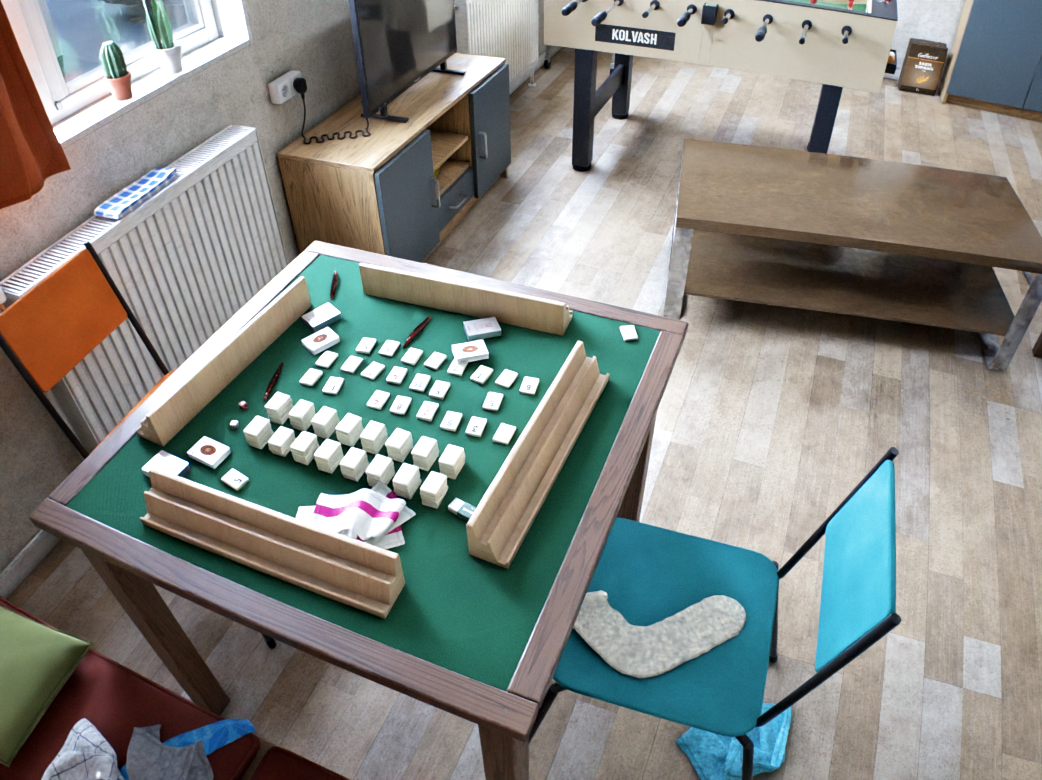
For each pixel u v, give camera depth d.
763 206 2.389
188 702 1.205
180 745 1.137
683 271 2.468
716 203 2.404
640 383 1.326
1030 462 2.145
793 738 1.582
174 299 2.065
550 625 0.985
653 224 3.160
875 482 1.117
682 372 2.472
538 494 1.139
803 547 1.308
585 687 1.229
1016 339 2.343
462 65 3.063
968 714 1.595
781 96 4.216
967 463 2.151
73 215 1.811
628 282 2.851
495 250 3.030
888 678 1.673
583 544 1.079
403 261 1.625
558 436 1.201
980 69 3.964
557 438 1.198
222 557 1.073
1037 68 3.829
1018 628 1.746
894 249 2.240
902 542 1.954
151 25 1.927
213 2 2.183
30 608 1.840
